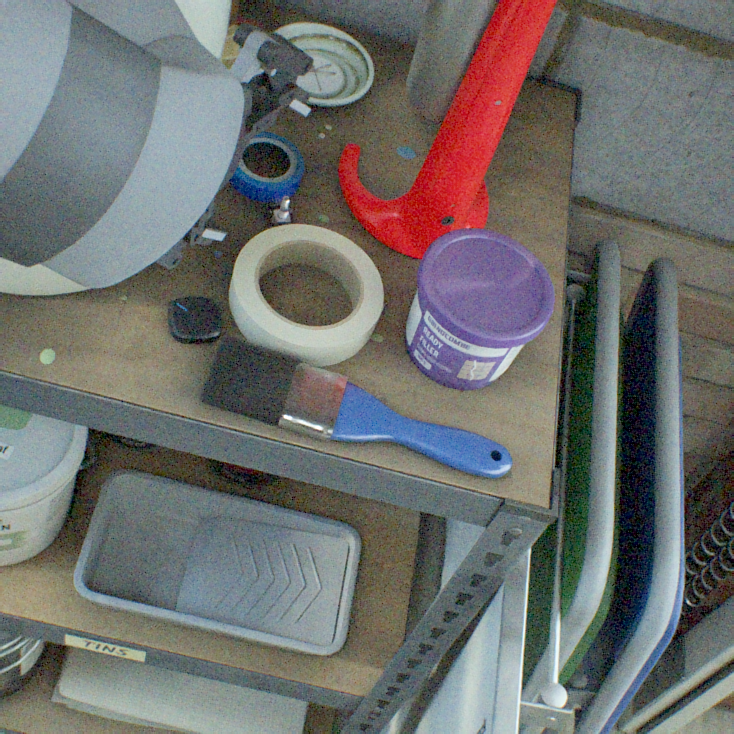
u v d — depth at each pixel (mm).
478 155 852
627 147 1154
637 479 1090
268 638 1143
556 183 1027
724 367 1403
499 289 840
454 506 855
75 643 1176
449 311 815
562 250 985
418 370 882
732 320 1334
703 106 1101
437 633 1027
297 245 891
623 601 1069
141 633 1167
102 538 1195
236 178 927
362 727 1244
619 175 1184
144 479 1204
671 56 1061
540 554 1330
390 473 831
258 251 875
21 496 1041
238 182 928
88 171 371
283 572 1204
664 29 1040
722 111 1102
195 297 860
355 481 847
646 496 1040
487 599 961
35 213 371
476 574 928
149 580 1196
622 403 1117
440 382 876
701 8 1017
